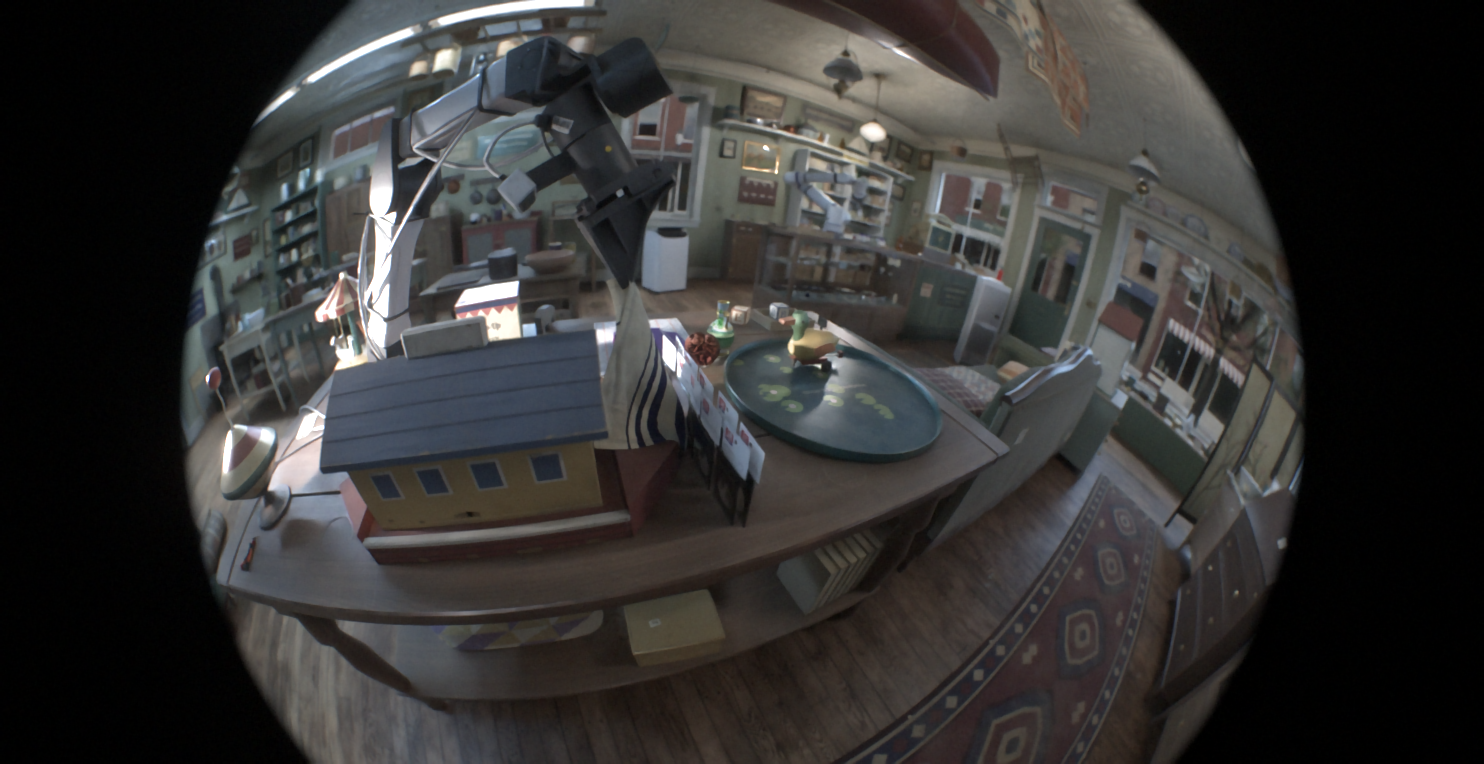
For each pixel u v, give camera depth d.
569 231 3.698
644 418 0.421
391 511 0.224
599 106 0.229
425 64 0.907
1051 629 0.860
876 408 0.642
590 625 0.668
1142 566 1.012
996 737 0.552
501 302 0.591
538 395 0.262
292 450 0.262
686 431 0.458
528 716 0.571
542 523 0.297
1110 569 1.057
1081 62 0.776
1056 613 0.920
